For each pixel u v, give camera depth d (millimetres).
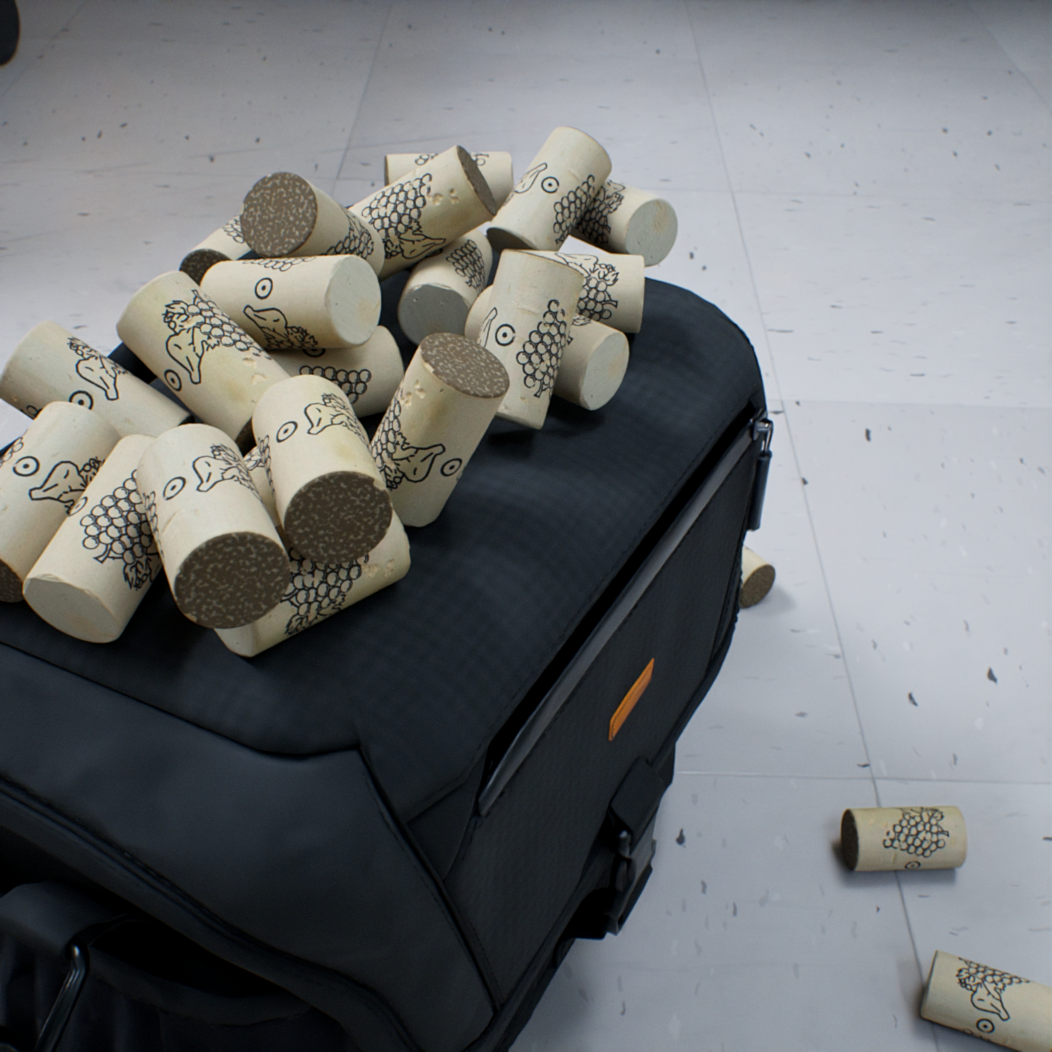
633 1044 495
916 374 875
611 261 436
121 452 329
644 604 404
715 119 1213
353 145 1142
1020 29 1443
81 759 319
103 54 1297
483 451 395
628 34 1391
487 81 1271
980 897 551
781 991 514
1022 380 873
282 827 303
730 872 557
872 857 546
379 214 422
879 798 591
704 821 578
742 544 502
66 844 319
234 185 1071
